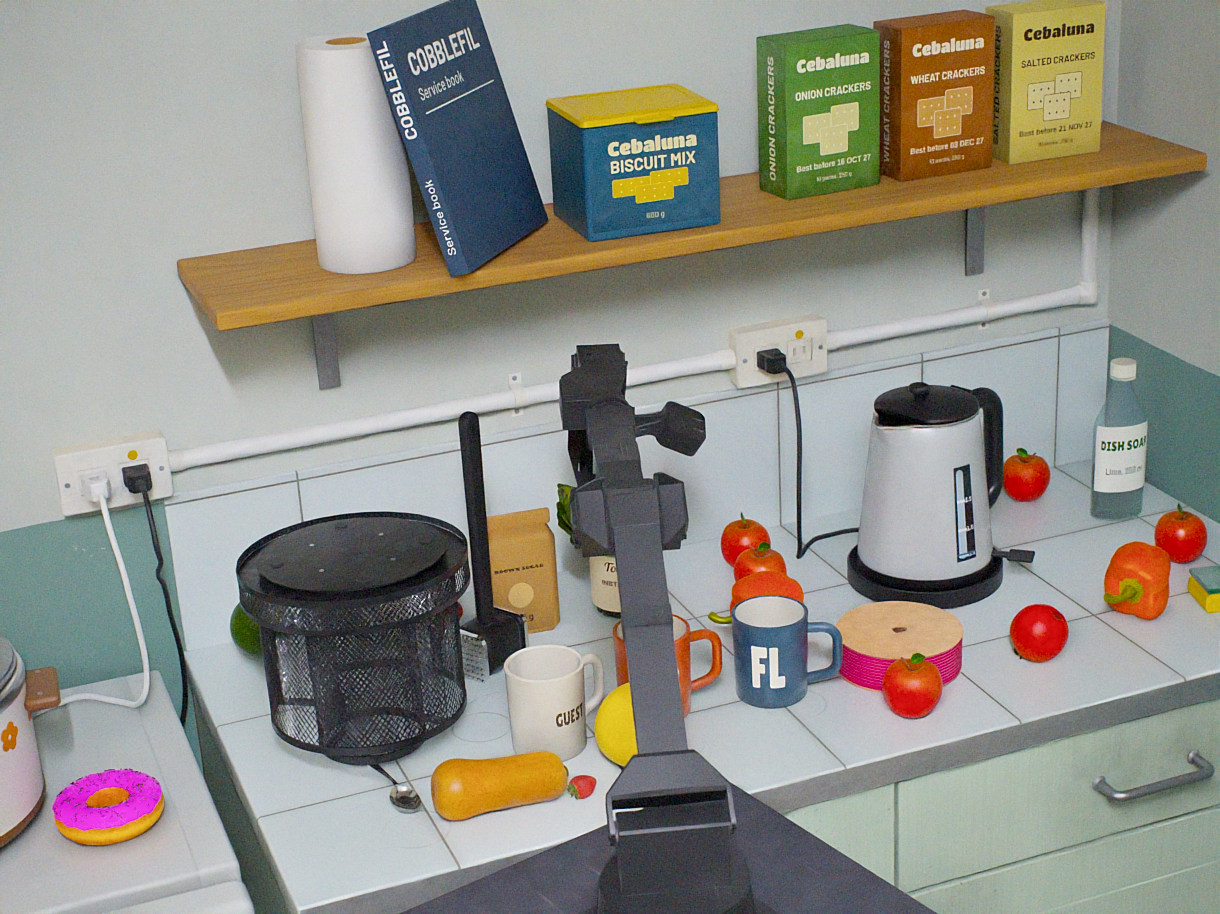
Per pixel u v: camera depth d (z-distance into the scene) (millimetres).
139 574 2261
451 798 1909
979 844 2108
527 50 2217
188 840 1934
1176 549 2350
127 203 2115
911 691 2044
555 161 2188
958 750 2040
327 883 1853
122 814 1922
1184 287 2461
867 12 2352
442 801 1913
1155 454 2584
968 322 2529
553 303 2333
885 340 2516
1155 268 2509
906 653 2116
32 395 2148
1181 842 2216
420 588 1937
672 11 2263
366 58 1981
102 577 2247
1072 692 2107
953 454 2256
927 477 2260
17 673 1933
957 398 2287
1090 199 2532
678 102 2129
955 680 2144
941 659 2118
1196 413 2486
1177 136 2418
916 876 2091
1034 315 2585
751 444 2482
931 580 2295
